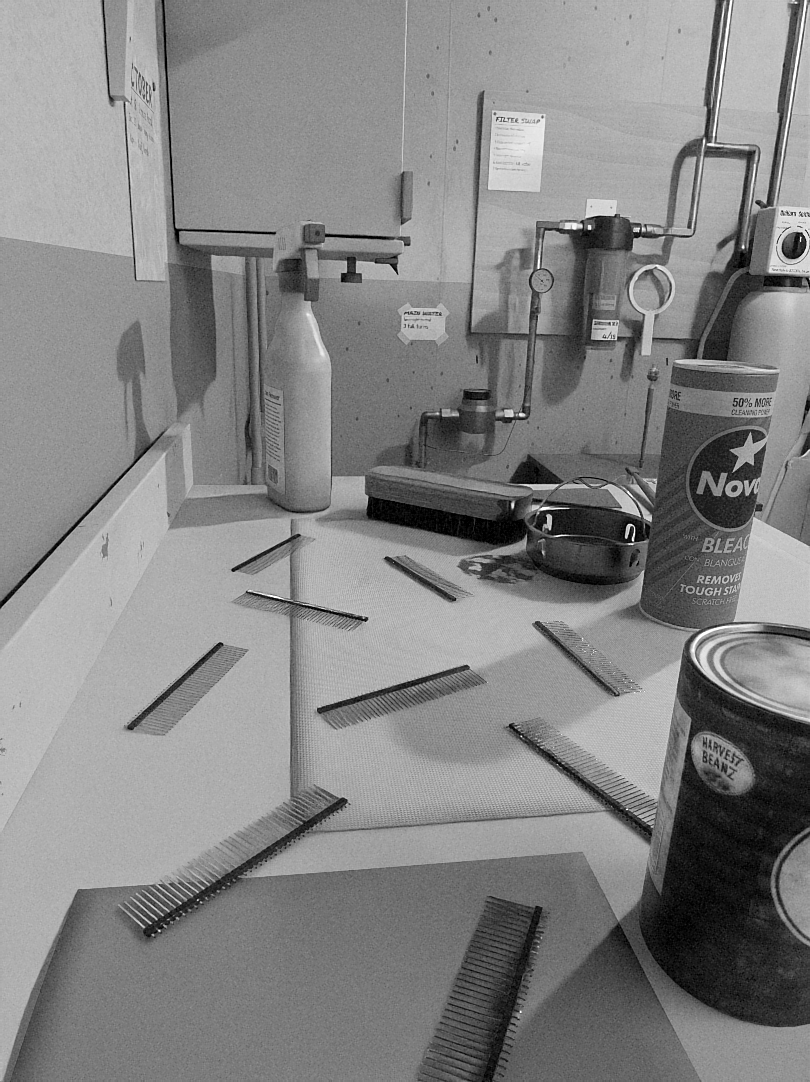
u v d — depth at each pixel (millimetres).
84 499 531
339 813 328
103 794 336
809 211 1945
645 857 309
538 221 2011
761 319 2037
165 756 365
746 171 2161
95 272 561
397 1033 230
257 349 1636
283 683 436
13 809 321
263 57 850
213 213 896
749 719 213
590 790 345
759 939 227
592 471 2137
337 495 829
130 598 544
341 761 364
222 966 250
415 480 723
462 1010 239
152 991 239
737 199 2183
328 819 324
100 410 574
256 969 250
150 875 291
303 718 400
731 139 2127
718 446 477
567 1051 227
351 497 823
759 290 2276
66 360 492
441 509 698
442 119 2038
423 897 284
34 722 348
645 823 324
